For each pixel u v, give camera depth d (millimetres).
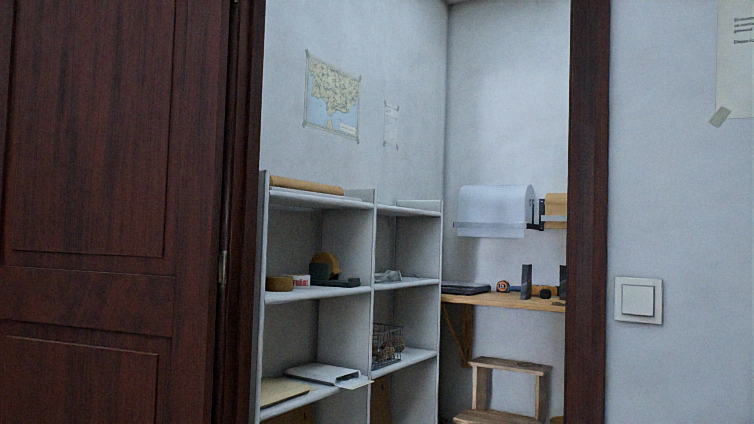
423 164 3347
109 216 1679
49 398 1719
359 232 2366
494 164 3438
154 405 1589
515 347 3314
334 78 2572
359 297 2349
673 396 1053
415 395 2915
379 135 2915
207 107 1577
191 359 1550
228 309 1609
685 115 1069
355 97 2720
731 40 1039
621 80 1128
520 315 3310
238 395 1628
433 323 2888
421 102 3321
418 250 2952
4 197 1837
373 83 2863
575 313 1131
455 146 3569
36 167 1789
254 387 1754
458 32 3602
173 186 1614
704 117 1054
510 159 3391
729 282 1020
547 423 3202
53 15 1799
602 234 1115
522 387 3281
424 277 2927
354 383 2179
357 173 2740
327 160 2530
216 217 1570
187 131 1596
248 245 1660
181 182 1593
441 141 3561
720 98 1042
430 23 3420
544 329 3239
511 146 3392
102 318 1662
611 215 1123
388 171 2995
